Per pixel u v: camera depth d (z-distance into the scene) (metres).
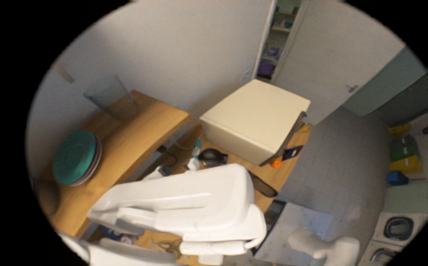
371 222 1.214
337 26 0.605
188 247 0.059
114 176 0.154
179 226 0.066
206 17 0.225
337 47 0.805
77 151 0.144
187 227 0.065
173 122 0.213
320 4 0.470
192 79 0.419
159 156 0.574
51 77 0.081
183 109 0.508
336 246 0.283
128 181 0.456
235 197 0.081
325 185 1.504
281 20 1.092
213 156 0.401
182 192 0.098
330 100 1.424
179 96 0.432
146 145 0.187
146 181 0.129
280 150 0.423
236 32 0.365
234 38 0.390
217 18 0.250
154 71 0.271
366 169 1.681
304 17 0.689
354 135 2.030
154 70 0.268
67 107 0.140
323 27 0.686
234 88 0.762
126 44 0.155
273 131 0.460
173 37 0.223
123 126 0.200
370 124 2.301
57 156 0.127
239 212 0.070
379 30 0.409
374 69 0.758
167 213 0.078
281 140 0.443
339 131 2.023
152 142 0.190
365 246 1.009
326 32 0.721
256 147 0.445
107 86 0.194
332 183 1.523
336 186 1.504
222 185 0.096
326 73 1.143
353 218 1.263
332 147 1.825
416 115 1.594
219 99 0.710
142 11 0.110
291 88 1.630
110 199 0.108
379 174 1.652
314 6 0.515
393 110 2.018
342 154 1.779
